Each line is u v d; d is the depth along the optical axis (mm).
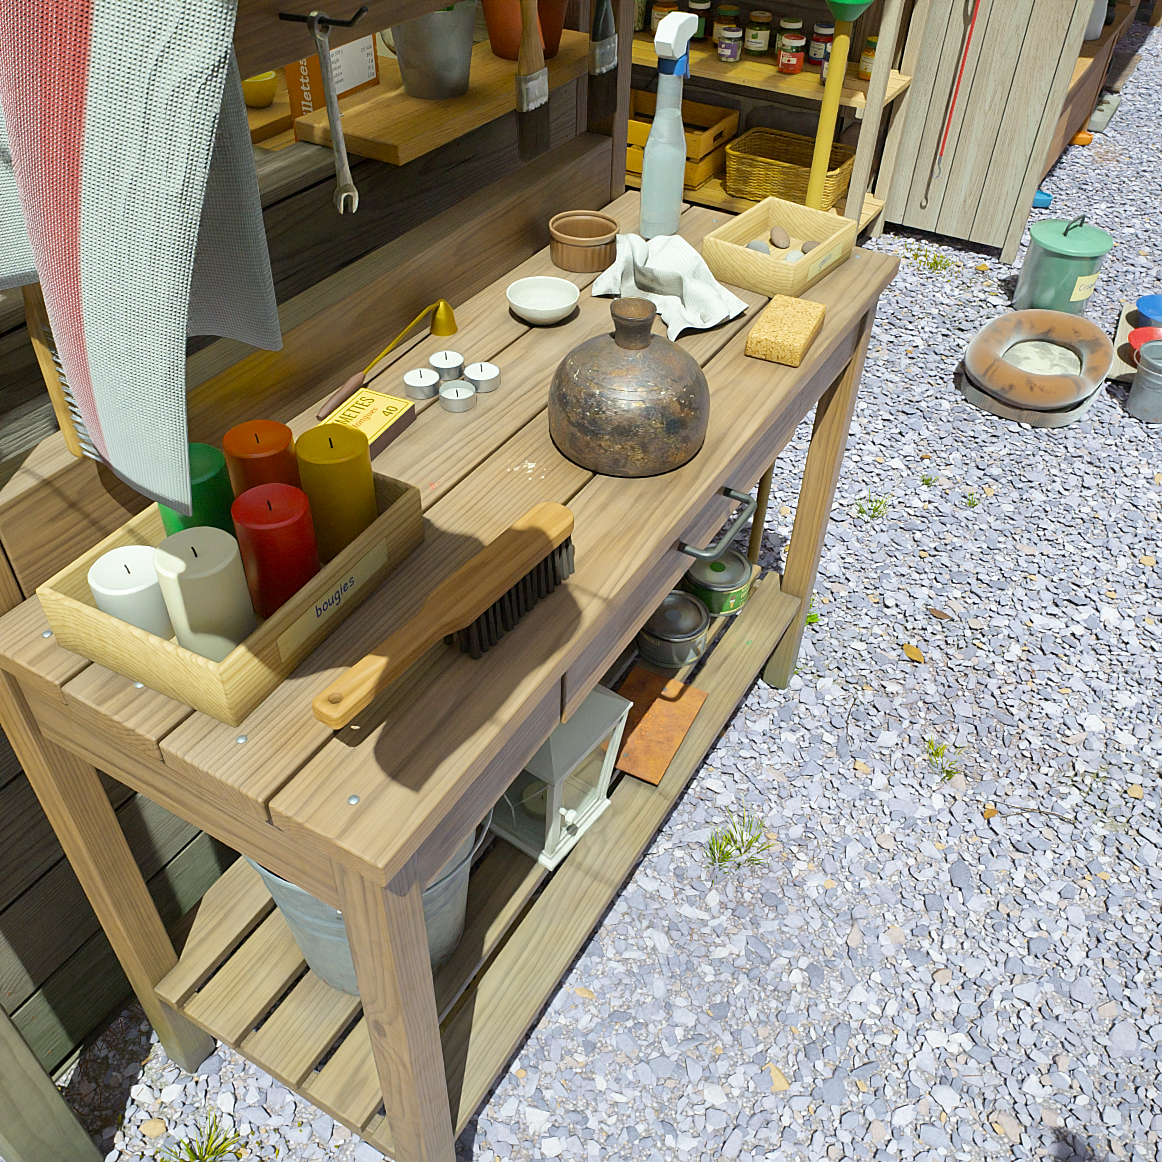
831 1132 1369
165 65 237
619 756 1495
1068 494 2394
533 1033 1444
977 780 1795
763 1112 1371
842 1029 1453
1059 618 2102
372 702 809
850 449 2522
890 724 1872
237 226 327
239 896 1337
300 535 817
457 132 1277
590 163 1446
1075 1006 1493
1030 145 3055
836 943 1563
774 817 1716
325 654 846
